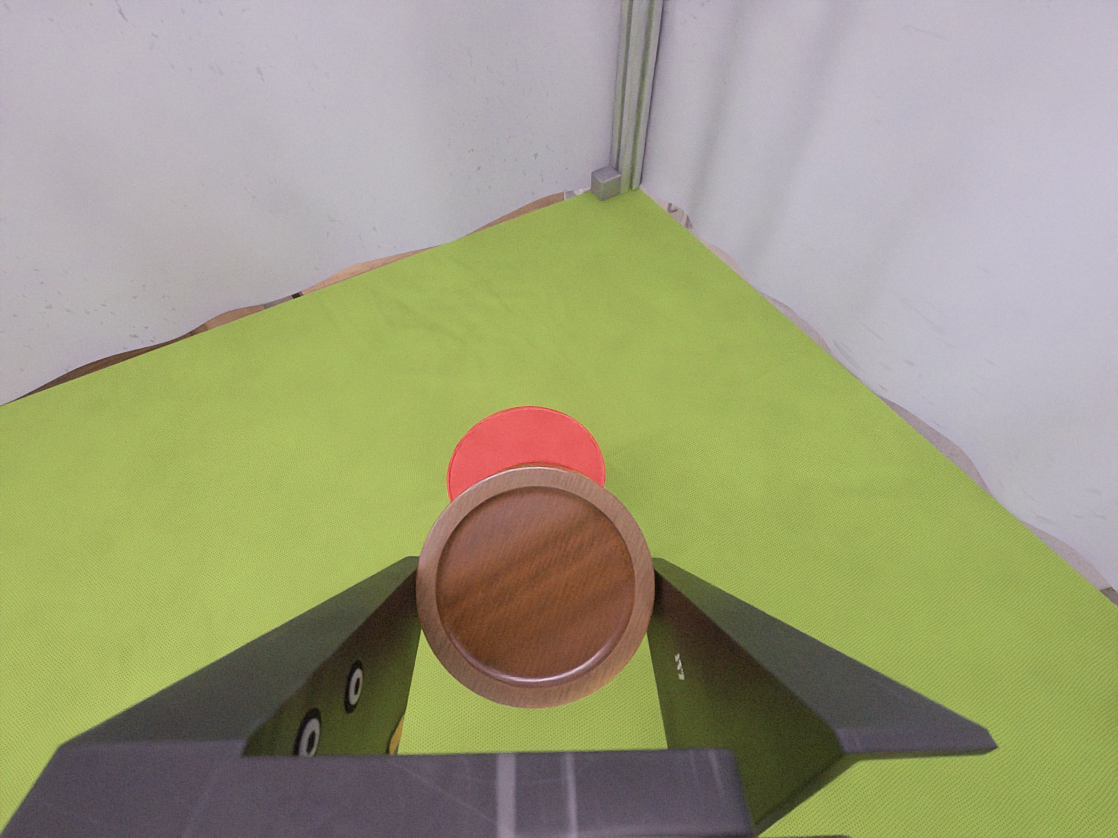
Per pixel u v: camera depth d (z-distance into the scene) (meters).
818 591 0.364
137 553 0.388
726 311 0.516
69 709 0.332
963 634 0.346
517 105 0.521
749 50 0.421
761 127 0.451
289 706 0.060
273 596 0.369
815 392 0.459
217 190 0.433
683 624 0.109
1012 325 0.345
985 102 0.302
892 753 0.055
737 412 0.449
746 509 0.399
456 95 0.473
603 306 0.524
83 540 0.395
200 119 0.392
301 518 0.402
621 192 0.625
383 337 0.506
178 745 0.051
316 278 0.546
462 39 0.443
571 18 0.480
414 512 0.403
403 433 0.443
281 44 0.388
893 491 0.405
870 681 0.068
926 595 0.361
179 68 0.365
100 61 0.341
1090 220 0.285
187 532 0.397
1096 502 0.343
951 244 0.349
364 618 0.089
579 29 0.489
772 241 0.486
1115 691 0.326
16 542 0.395
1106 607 0.354
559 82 0.525
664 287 0.537
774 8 0.387
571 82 0.528
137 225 0.430
